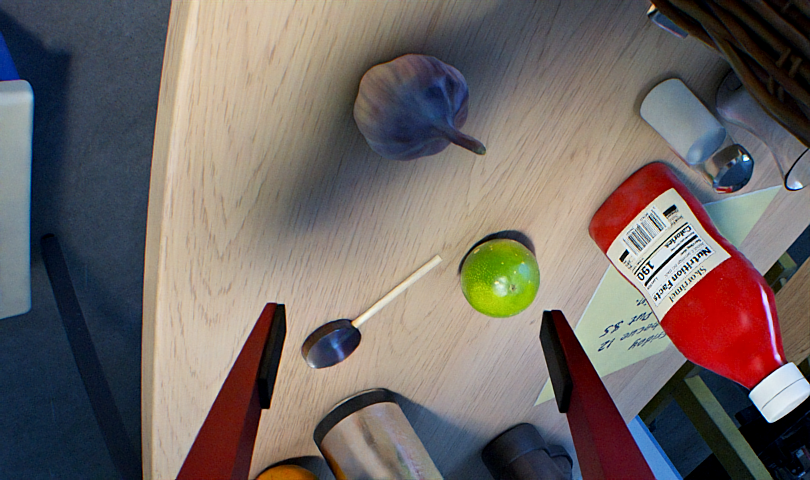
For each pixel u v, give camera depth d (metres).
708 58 0.445
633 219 0.529
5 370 1.274
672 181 0.520
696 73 0.455
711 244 0.505
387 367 0.589
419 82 0.305
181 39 0.254
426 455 0.600
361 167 0.377
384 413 0.594
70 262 1.168
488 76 0.365
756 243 0.796
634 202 0.527
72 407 1.502
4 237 0.746
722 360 0.513
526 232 0.527
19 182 0.699
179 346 0.417
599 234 0.552
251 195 0.349
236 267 0.389
